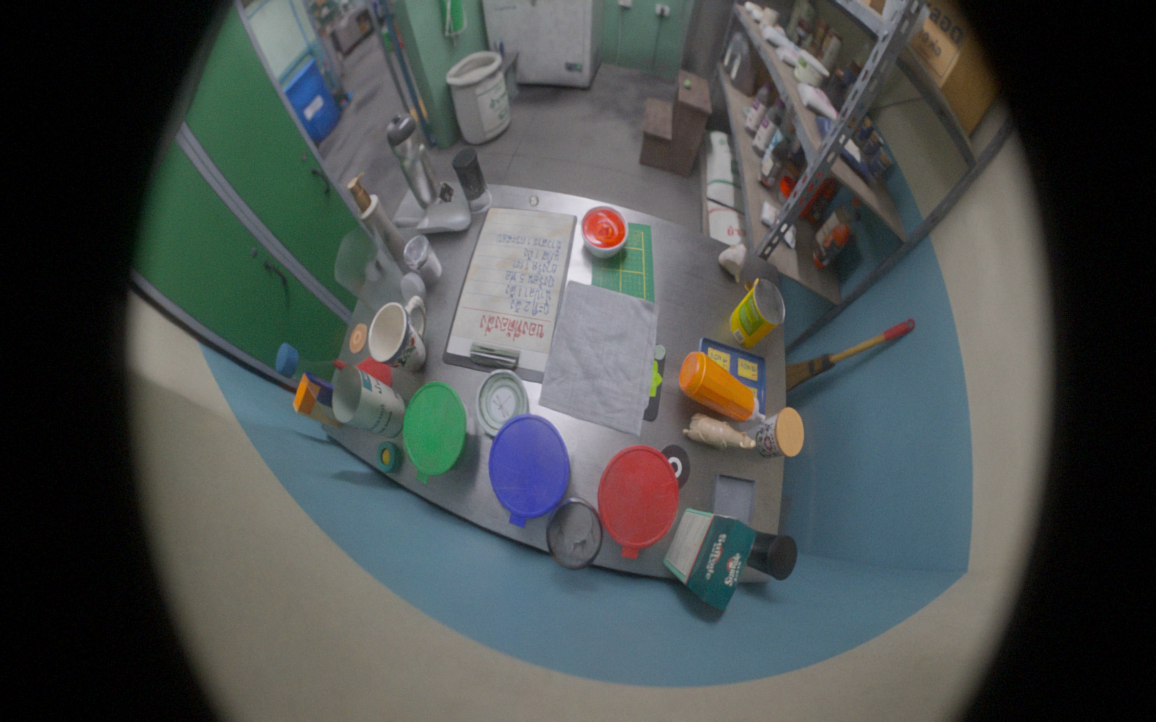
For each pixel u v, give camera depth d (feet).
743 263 1.766
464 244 1.880
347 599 0.379
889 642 0.378
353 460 1.420
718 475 1.473
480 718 0.296
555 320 1.728
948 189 0.810
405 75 3.916
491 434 1.471
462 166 1.582
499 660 0.479
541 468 1.279
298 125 1.280
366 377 1.122
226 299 0.943
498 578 0.932
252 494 0.362
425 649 0.399
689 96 4.284
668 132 5.049
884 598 0.739
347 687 0.194
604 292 1.770
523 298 1.754
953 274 0.906
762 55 2.315
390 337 1.473
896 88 1.153
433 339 1.681
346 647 0.264
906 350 1.553
